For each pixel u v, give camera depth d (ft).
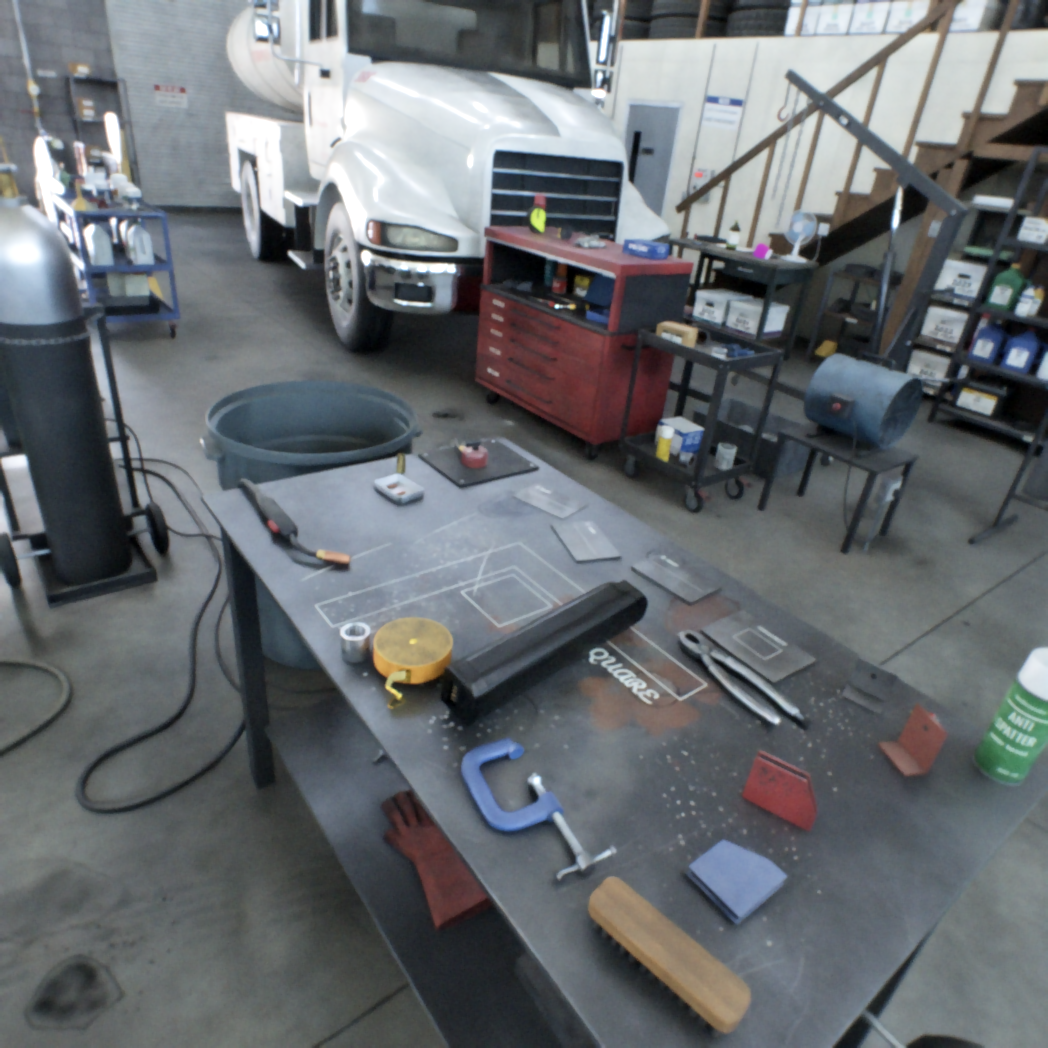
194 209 36.115
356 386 7.913
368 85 15.672
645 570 4.625
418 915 4.662
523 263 14.684
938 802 3.184
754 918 2.615
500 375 14.493
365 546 4.601
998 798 3.239
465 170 14.495
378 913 4.648
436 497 5.296
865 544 11.169
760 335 19.866
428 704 3.412
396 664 3.432
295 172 21.003
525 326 13.496
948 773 3.345
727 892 2.639
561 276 14.275
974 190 19.445
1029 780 3.356
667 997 2.343
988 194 19.211
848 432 10.824
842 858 2.878
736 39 23.848
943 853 2.947
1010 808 3.194
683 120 26.164
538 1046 4.062
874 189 18.549
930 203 17.591
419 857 4.977
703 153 25.816
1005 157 16.174
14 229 6.437
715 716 3.531
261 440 7.789
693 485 11.392
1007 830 3.084
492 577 4.428
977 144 16.541
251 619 5.399
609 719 3.441
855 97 21.311
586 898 2.620
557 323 12.757
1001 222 17.914
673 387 16.327
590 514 5.295
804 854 2.877
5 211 6.457
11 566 8.043
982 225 18.251
